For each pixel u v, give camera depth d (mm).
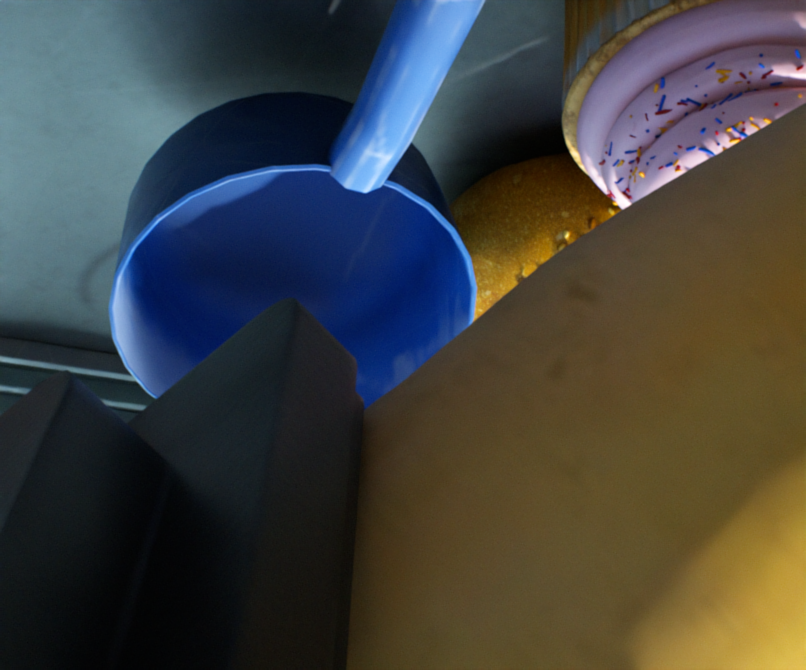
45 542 63
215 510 67
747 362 78
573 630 75
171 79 296
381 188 317
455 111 311
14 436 74
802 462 77
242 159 268
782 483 77
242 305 329
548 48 296
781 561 77
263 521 62
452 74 301
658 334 79
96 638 62
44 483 66
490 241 319
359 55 294
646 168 247
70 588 63
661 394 78
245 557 60
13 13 277
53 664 59
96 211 334
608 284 83
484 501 77
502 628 75
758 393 77
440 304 310
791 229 81
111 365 388
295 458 69
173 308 318
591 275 84
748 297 79
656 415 77
